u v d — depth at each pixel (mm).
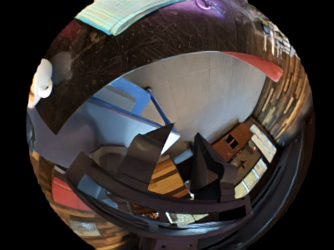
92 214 811
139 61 103
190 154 2712
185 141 1933
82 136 190
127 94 559
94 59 67
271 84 1791
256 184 1814
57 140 127
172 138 403
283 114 1614
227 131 3049
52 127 65
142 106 709
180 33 89
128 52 86
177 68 809
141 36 76
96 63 73
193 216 1898
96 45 54
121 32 60
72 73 56
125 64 97
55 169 478
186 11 56
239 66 1083
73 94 76
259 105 2965
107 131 230
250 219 614
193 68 872
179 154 2303
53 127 67
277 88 1549
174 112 1218
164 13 55
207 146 91
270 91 2004
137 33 71
